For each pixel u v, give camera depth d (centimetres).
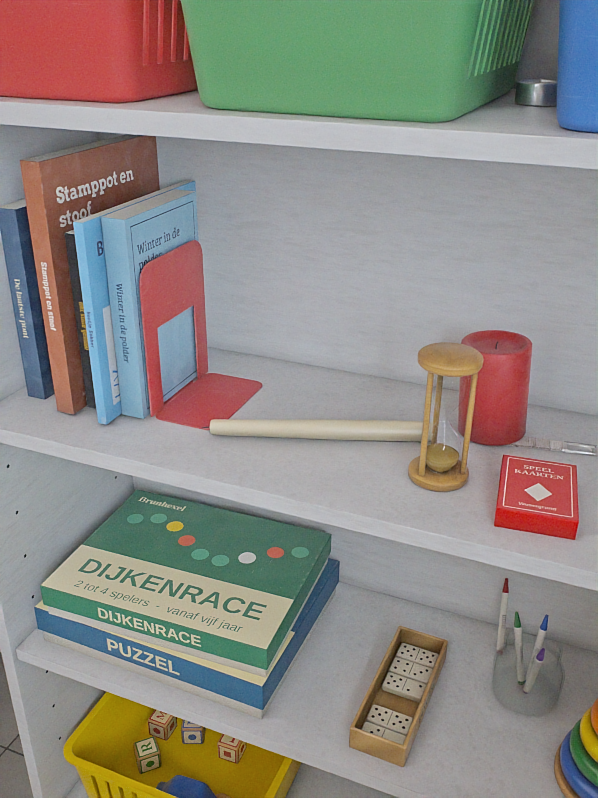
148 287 77.5
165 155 91.1
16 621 96.1
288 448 77.5
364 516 67.4
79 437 79.1
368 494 70.3
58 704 108.0
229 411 84.0
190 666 88.1
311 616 96.6
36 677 102.1
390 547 102.5
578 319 80.7
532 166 76.2
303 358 95.5
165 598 90.5
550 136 48.6
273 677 87.4
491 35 56.1
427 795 79.2
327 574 101.3
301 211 87.5
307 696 90.4
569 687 91.9
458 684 92.1
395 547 102.2
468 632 99.8
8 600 93.9
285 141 55.3
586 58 47.4
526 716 88.1
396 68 52.0
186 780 109.2
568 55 48.1
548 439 79.4
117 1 57.9
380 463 75.1
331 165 83.9
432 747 84.3
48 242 74.4
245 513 109.9
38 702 103.5
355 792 115.1
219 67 56.9
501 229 79.9
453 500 69.6
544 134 49.2
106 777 103.6
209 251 94.2
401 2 49.8
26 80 63.7
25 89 64.2
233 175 88.8
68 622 93.9
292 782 116.5
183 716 89.3
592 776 75.8
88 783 108.5
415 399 87.2
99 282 75.3
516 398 75.7
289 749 84.4
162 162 91.6
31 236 74.8
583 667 94.6
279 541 100.2
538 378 85.0
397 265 85.8
